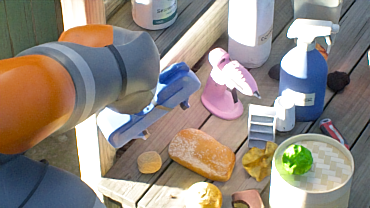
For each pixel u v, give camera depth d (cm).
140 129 189.0
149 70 165.1
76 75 147.9
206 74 230.5
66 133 328.2
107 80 156.2
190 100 224.6
